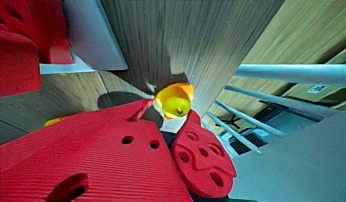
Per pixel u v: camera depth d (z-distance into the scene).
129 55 0.074
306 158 0.100
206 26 0.065
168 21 0.061
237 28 0.068
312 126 0.094
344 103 0.663
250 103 1.200
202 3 0.057
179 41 0.070
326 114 0.088
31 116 0.112
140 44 0.069
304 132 0.099
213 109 1.208
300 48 0.718
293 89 0.928
